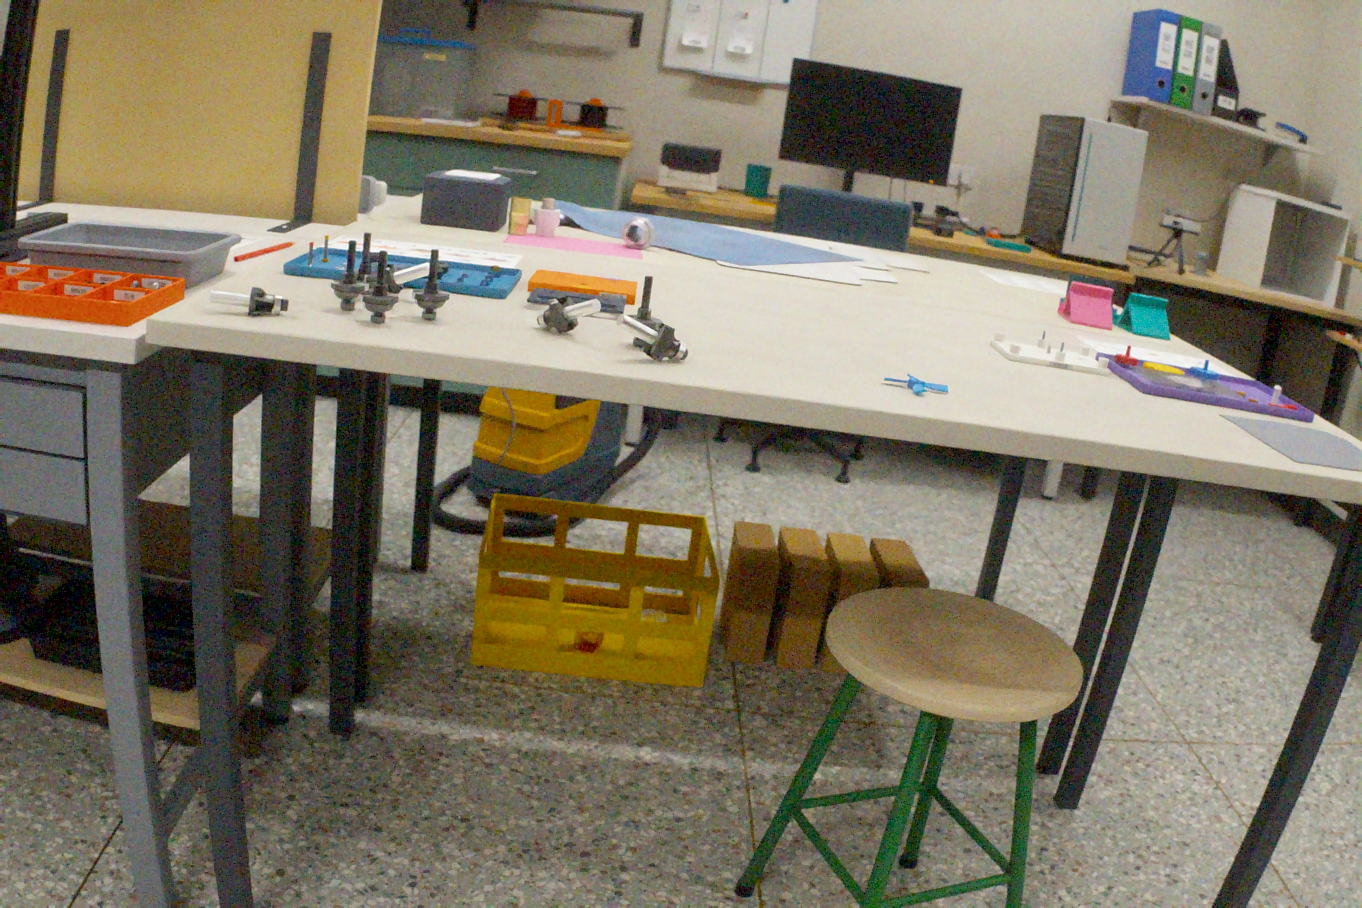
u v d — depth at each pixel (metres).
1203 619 2.660
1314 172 3.701
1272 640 2.573
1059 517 3.296
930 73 3.660
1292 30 3.588
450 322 1.054
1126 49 3.629
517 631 2.141
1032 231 3.510
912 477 3.475
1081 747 1.746
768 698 2.046
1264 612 2.751
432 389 2.228
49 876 1.224
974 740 1.982
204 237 1.250
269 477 1.582
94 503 1.009
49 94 1.614
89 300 0.955
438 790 1.625
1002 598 2.642
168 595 1.767
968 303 1.678
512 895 1.424
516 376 0.949
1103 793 1.840
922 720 1.215
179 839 1.383
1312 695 1.120
